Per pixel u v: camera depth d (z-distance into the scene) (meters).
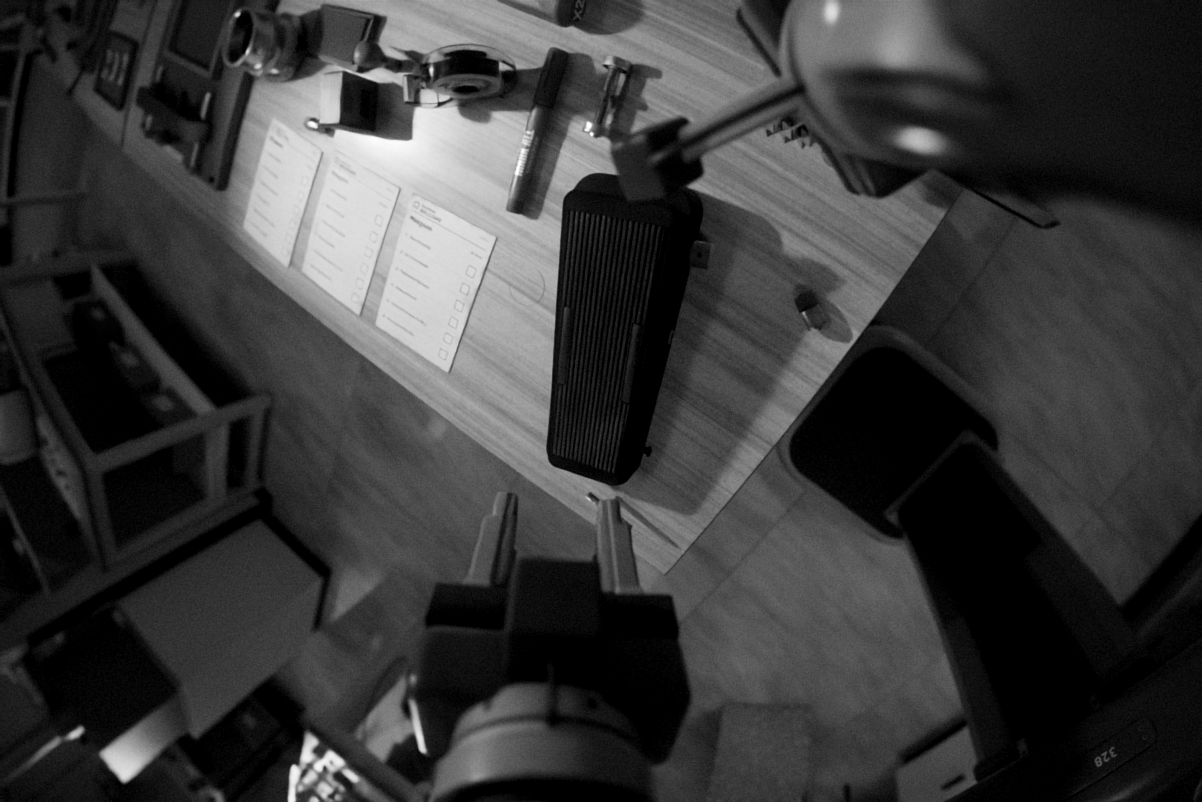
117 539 1.570
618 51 0.340
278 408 1.980
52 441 1.212
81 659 1.231
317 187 0.472
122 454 1.334
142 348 1.845
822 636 1.423
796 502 1.326
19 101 2.666
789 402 0.379
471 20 0.367
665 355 0.386
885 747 1.470
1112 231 0.844
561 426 0.401
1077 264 0.903
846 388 0.963
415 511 1.852
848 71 0.069
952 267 1.021
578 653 0.141
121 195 2.073
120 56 0.545
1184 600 0.868
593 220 0.321
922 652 1.322
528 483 1.618
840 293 0.342
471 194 0.417
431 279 0.455
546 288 0.420
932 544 0.791
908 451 0.954
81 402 1.891
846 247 0.331
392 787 1.196
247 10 0.362
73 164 2.271
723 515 1.414
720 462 0.414
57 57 0.652
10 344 1.308
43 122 2.418
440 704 0.137
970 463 0.828
